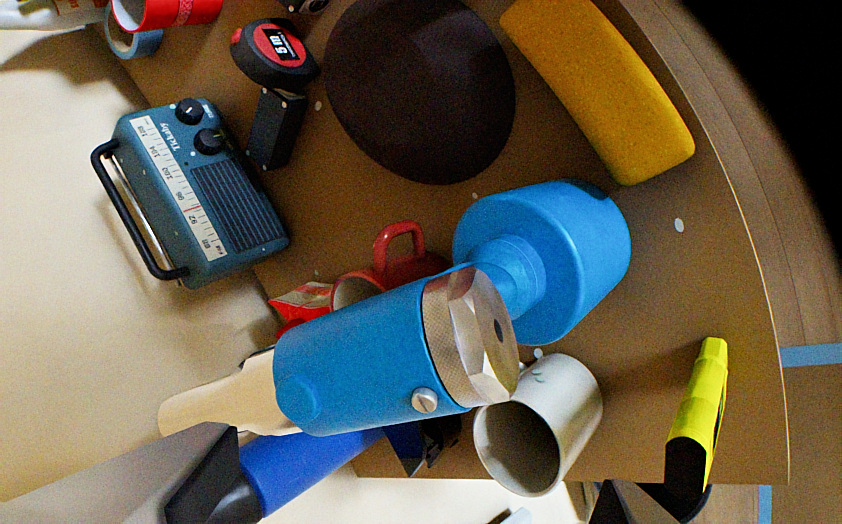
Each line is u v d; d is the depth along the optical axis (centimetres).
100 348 58.4
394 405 13.1
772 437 14.0
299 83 33.7
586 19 10.0
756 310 12.4
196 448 9.9
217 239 47.4
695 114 9.5
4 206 54.0
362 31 22.4
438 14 18.4
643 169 13.8
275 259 56.3
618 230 18.3
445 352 11.0
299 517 66.7
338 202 41.9
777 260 28.6
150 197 47.5
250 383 17.4
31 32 53.0
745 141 21.9
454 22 18.2
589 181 19.8
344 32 23.5
